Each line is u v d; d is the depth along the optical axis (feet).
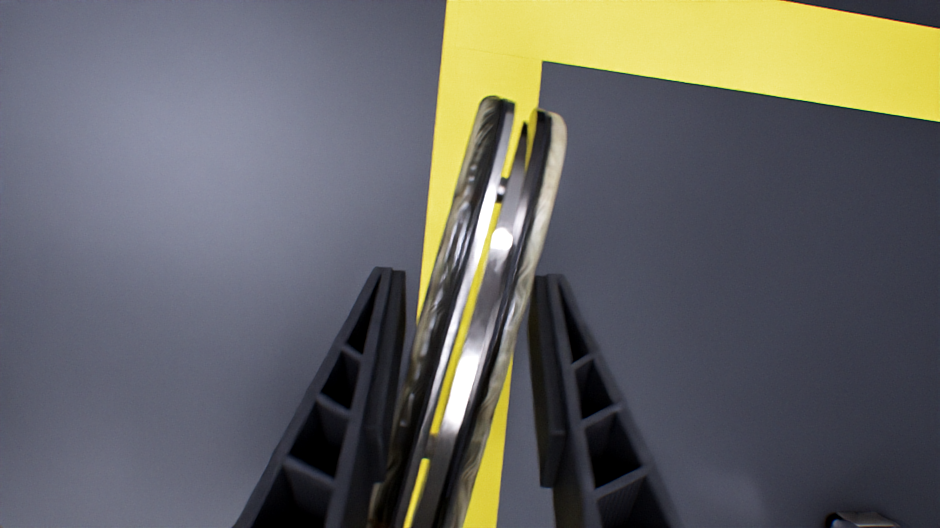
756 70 0.641
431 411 0.311
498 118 0.321
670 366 0.643
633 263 0.634
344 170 0.592
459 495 0.317
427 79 0.599
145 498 0.581
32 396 0.564
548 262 0.622
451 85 0.602
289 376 0.593
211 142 0.576
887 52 0.660
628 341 0.636
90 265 0.566
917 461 0.686
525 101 0.612
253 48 0.577
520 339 0.621
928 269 0.678
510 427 0.624
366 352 0.278
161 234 0.573
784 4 0.642
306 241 0.590
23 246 0.558
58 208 0.561
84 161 0.562
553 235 0.621
